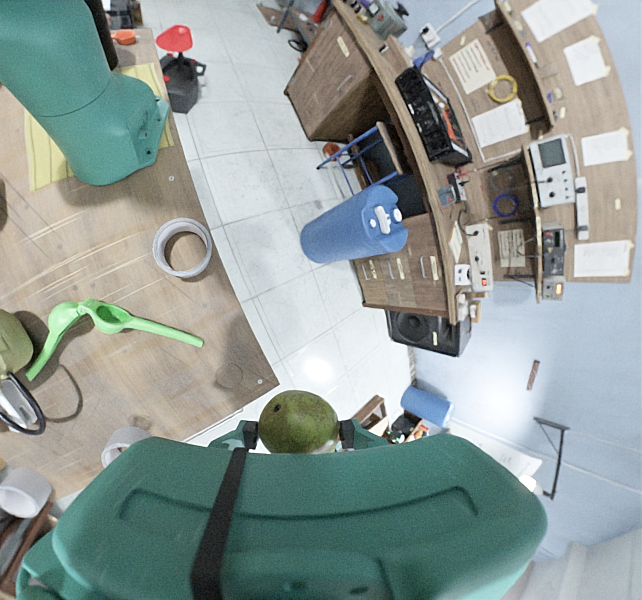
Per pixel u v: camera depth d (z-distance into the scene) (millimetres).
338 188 1485
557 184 427
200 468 64
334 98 886
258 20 920
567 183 389
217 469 66
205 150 945
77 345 193
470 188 1019
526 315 986
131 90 136
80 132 108
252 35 931
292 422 105
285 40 1094
